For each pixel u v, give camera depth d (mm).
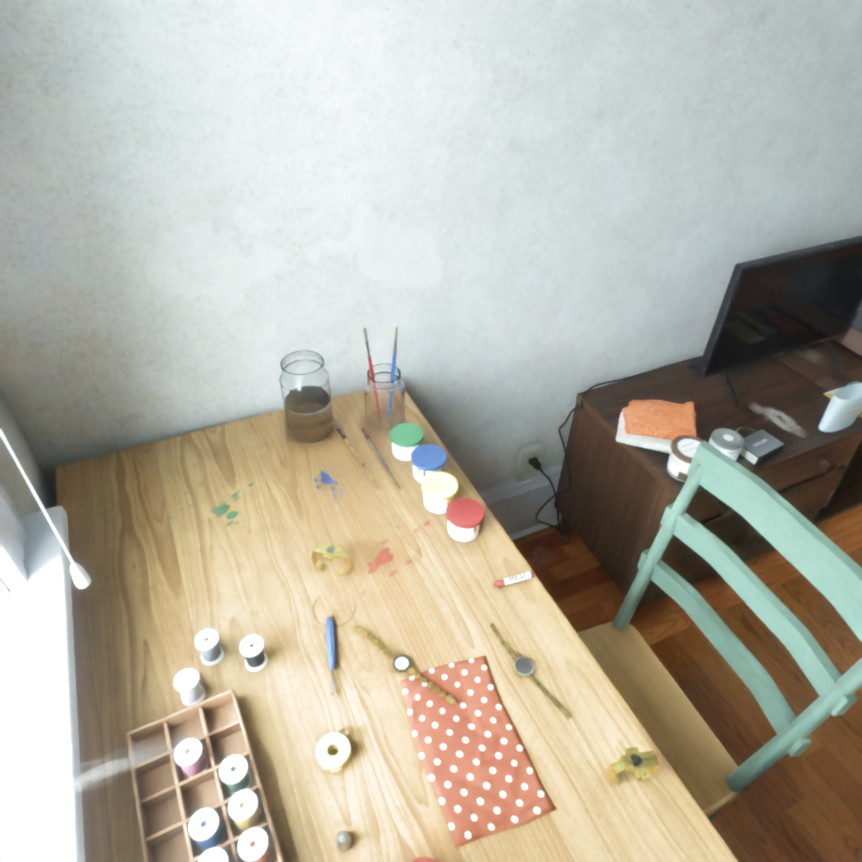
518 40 1123
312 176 1114
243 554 1065
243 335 1243
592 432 1729
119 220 1026
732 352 1698
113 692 881
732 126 1446
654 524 1586
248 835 712
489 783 804
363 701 881
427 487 1126
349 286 1277
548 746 842
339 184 1143
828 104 1531
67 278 1045
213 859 693
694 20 1245
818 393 1771
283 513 1136
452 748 835
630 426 1594
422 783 803
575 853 750
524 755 831
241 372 1291
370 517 1134
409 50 1056
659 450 1564
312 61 1005
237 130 1019
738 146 1490
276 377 1334
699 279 1719
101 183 984
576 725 864
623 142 1347
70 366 1136
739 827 1446
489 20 1081
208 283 1151
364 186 1165
